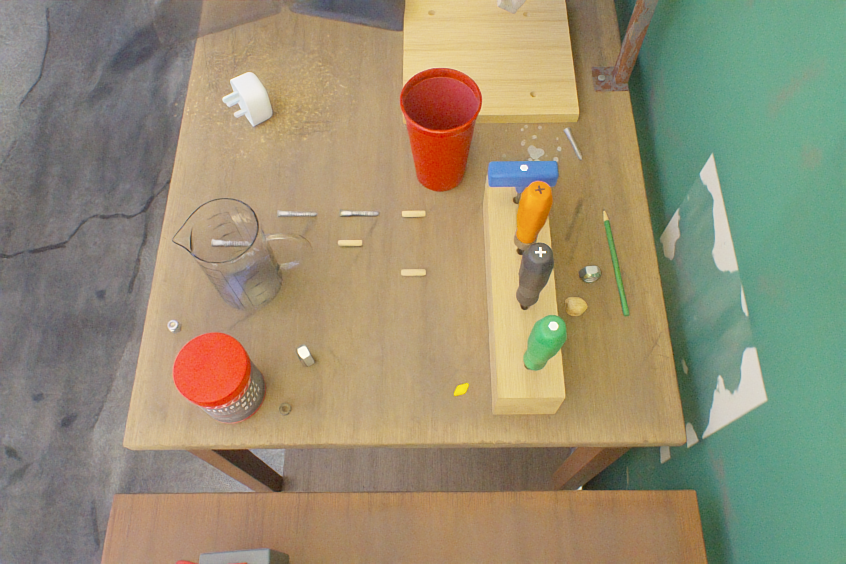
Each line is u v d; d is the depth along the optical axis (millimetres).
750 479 669
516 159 914
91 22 2059
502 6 799
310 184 901
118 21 2059
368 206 886
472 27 991
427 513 723
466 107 824
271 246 862
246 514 725
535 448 1304
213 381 688
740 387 688
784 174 600
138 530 719
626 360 792
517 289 717
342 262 851
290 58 994
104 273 1698
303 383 785
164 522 723
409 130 794
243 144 930
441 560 703
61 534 1438
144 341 810
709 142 760
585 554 704
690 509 722
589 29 1011
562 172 904
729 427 716
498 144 925
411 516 722
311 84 973
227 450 955
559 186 895
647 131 978
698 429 800
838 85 519
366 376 788
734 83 697
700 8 782
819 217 546
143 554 709
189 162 918
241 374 690
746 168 672
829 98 531
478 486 1275
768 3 625
